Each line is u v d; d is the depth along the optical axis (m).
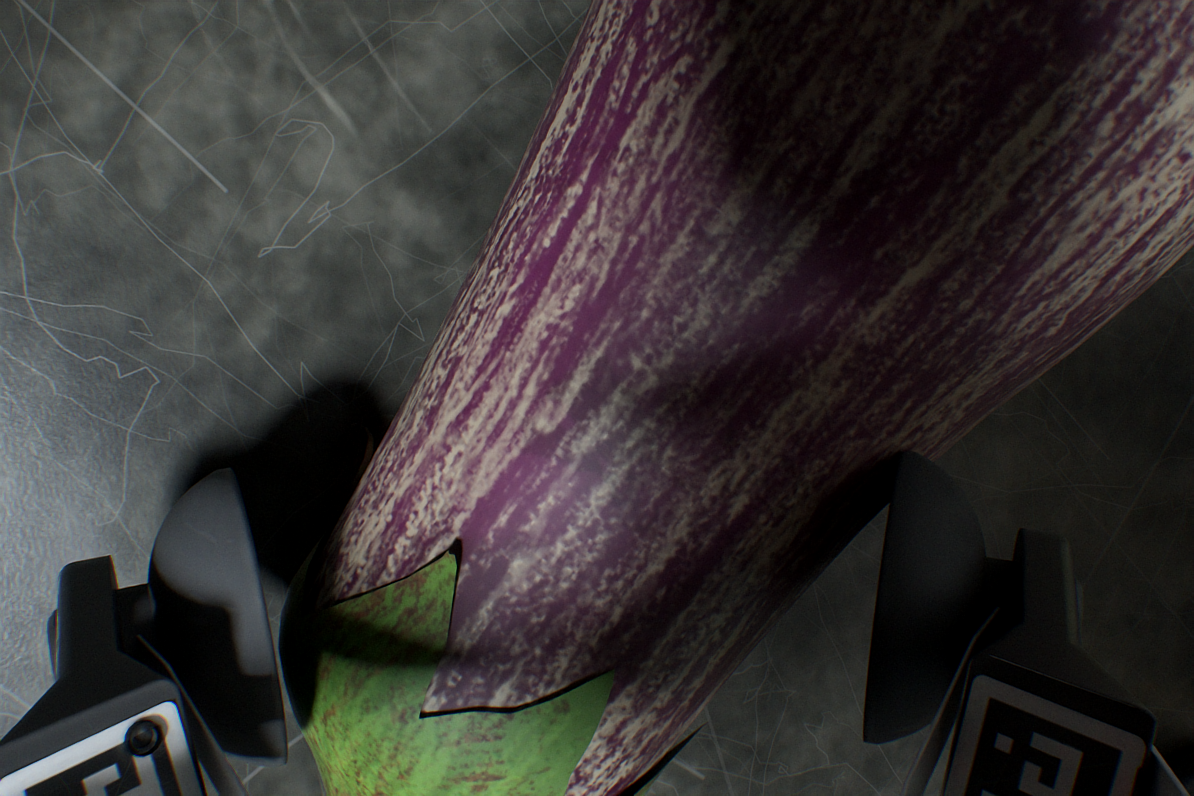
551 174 0.141
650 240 0.131
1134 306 0.237
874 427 0.137
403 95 0.175
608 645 0.135
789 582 0.146
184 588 0.124
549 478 0.133
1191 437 0.248
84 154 0.158
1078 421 0.234
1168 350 0.242
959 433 0.150
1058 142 0.120
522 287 0.139
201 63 0.163
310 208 0.171
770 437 0.133
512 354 0.137
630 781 0.148
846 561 0.215
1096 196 0.124
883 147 0.121
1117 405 0.238
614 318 0.132
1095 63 0.116
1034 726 0.108
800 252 0.126
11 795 0.096
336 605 0.138
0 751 0.096
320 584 0.145
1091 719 0.104
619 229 0.132
